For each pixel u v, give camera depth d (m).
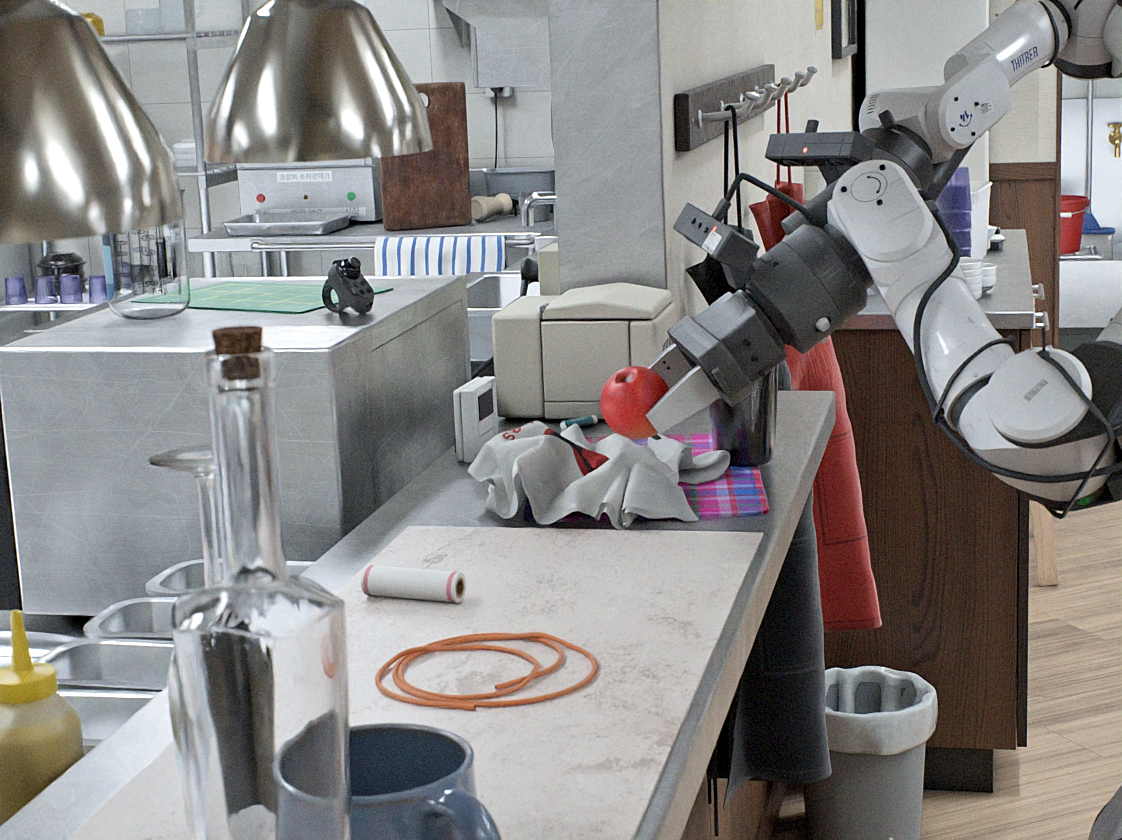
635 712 1.231
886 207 1.563
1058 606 4.568
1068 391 1.401
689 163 2.432
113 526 1.916
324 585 1.543
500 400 2.125
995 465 1.469
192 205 6.157
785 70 3.533
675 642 1.363
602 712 1.234
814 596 2.478
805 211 1.612
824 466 3.026
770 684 2.484
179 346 1.866
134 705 1.452
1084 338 7.549
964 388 1.476
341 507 1.859
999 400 1.422
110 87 0.872
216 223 6.152
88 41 0.873
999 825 3.387
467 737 1.201
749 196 3.027
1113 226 7.421
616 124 2.211
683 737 1.192
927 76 5.066
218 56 6.029
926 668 3.490
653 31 2.178
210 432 1.871
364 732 1.038
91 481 1.910
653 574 1.527
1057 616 4.496
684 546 1.602
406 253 5.224
